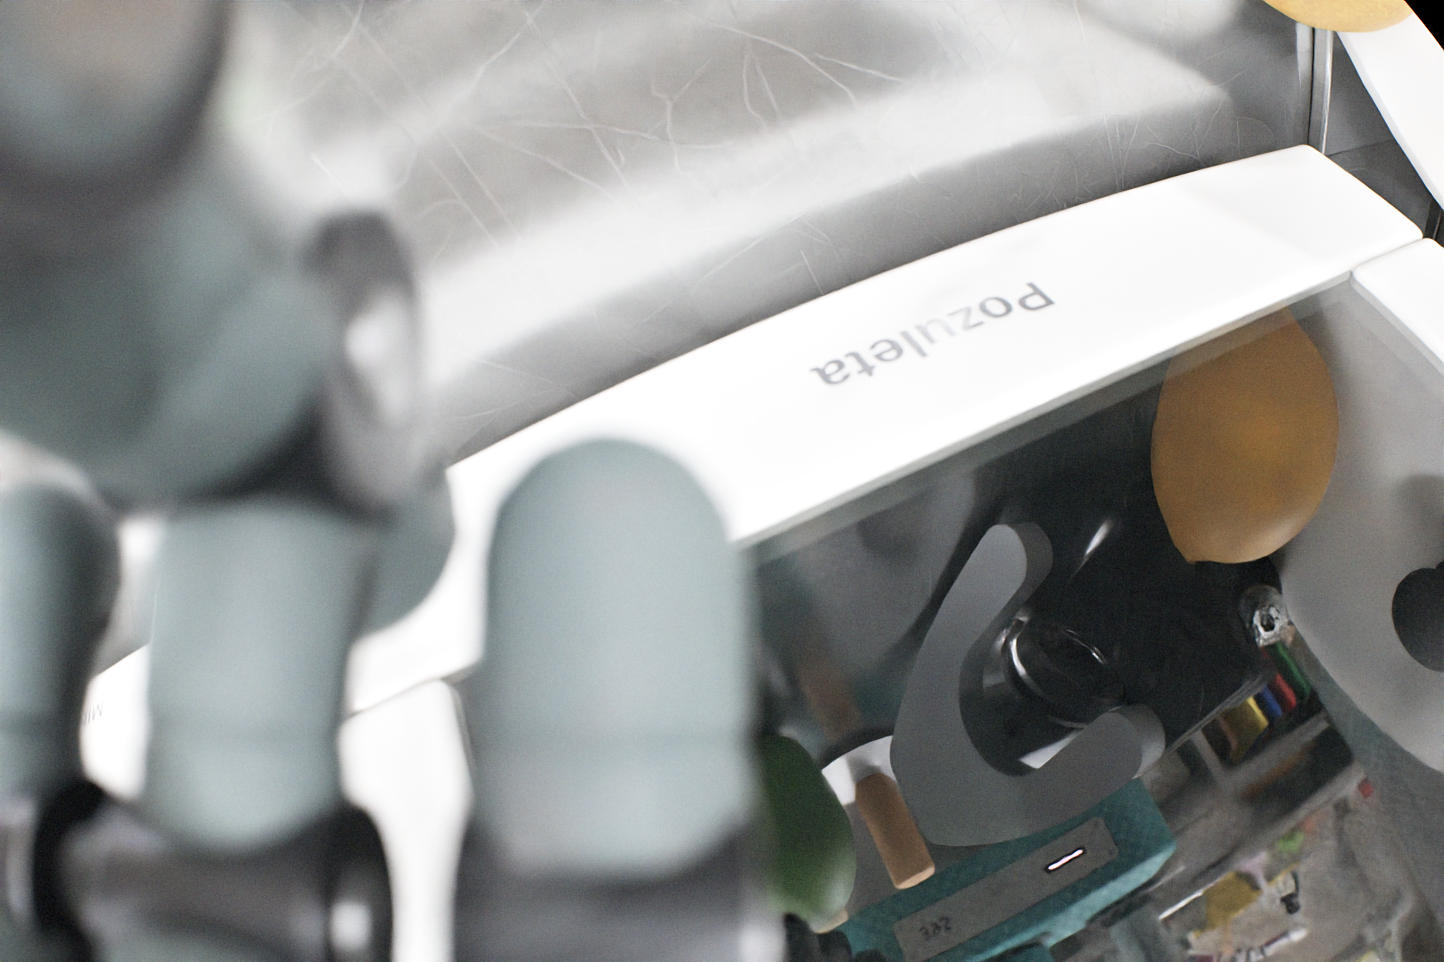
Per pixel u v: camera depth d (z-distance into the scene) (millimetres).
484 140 145
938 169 180
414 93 132
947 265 174
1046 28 151
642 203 167
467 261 165
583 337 190
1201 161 193
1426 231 267
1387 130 182
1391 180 213
